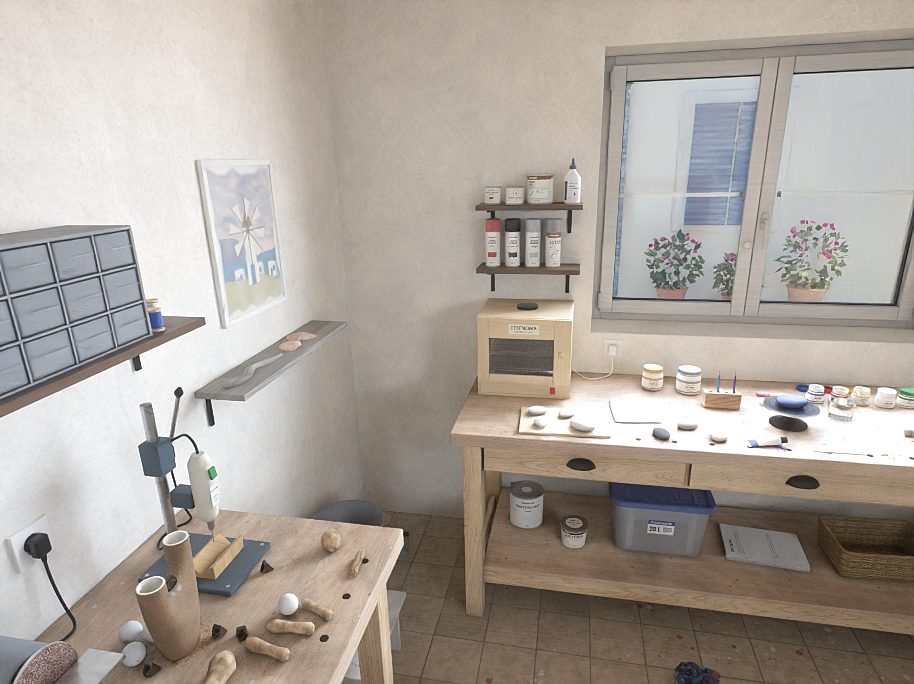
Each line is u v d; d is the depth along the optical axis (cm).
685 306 264.7
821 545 233.2
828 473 184.0
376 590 131.2
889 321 251.0
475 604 234.9
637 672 209.5
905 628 202.7
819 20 204.4
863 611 203.0
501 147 239.5
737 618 232.8
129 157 138.4
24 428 114.5
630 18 215.8
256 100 191.5
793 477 192.2
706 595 213.7
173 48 151.7
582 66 224.1
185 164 158.2
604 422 210.4
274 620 118.4
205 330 169.8
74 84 122.6
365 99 244.5
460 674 210.5
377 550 142.7
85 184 126.3
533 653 218.6
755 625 229.0
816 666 210.3
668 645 220.7
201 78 163.4
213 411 175.3
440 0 226.8
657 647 219.9
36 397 96.9
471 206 249.7
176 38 152.7
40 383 99.6
